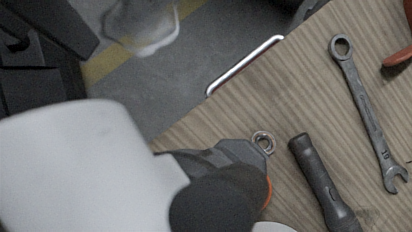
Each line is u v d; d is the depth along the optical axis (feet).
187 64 3.758
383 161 1.754
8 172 0.441
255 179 0.652
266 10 3.907
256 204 0.560
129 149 0.519
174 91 3.773
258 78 1.476
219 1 3.730
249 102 1.485
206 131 1.452
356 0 1.545
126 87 3.616
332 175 1.698
